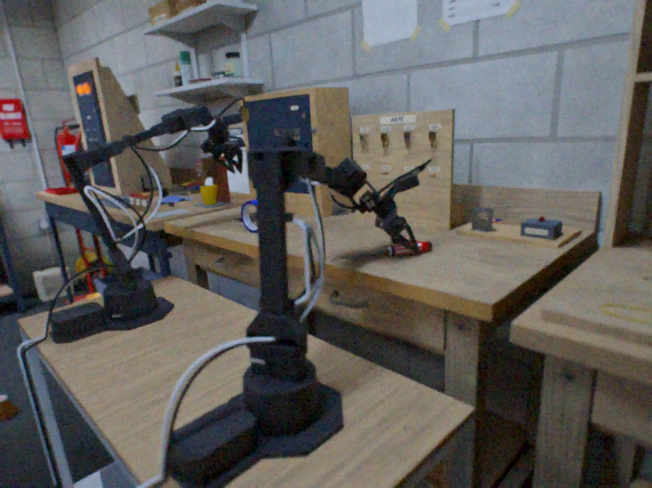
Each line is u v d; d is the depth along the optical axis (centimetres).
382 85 148.5
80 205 211.2
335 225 135.7
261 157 67.8
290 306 69.4
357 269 94.4
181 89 200.8
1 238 304.9
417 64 137.6
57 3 331.3
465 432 73.7
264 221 67.3
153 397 83.1
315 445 67.1
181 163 258.5
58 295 108.0
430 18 131.0
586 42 105.7
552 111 114.3
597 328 61.6
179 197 201.8
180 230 147.9
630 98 88.1
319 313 201.8
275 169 64.8
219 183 185.6
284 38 175.2
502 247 103.5
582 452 68.0
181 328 111.4
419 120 119.4
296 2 166.3
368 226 131.9
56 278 344.7
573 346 61.0
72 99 359.1
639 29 84.7
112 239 112.2
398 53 141.2
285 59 177.6
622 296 69.0
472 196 133.3
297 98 141.6
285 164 65.8
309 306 72.3
